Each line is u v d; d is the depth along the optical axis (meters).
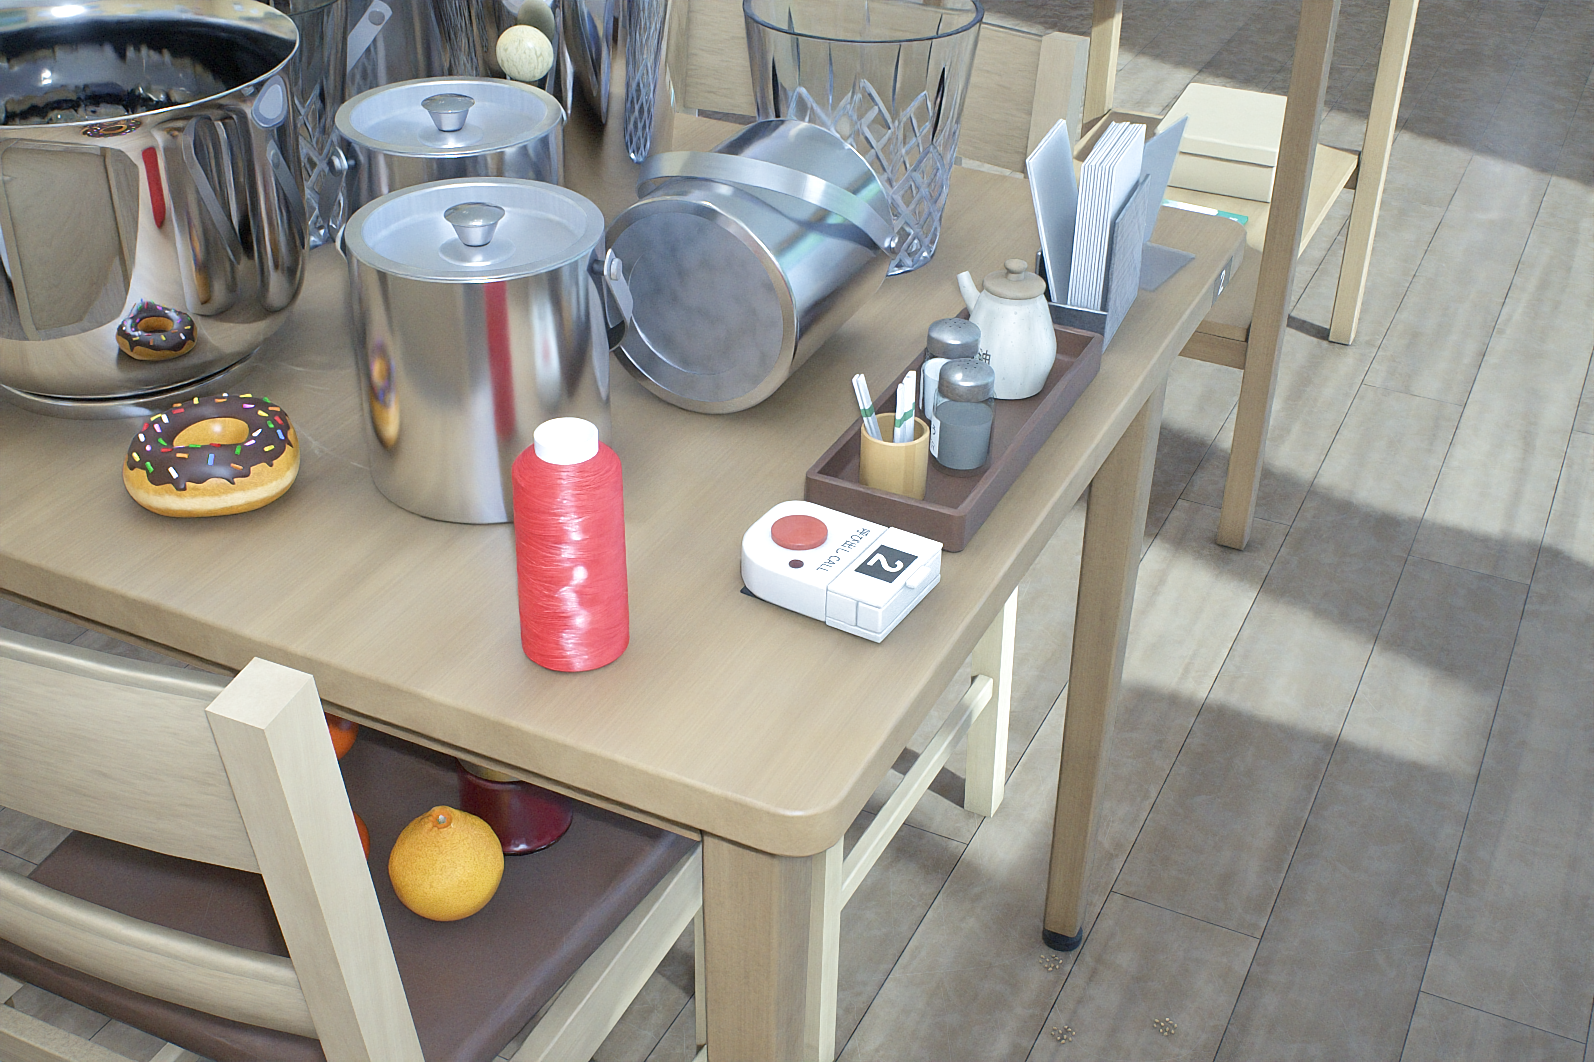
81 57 1.224
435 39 1.328
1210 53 4.094
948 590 1.004
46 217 1.033
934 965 1.764
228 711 0.777
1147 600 2.288
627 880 1.208
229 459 1.029
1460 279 3.110
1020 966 1.765
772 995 0.977
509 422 1.018
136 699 0.799
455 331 0.985
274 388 1.181
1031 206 1.456
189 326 1.098
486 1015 1.105
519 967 1.137
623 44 1.288
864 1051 1.672
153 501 1.032
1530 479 2.555
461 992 1.119
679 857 1.254
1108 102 2.882
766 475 1.102
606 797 0.961
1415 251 3.204
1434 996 1.741
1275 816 1.953
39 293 1.057
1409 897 1.853
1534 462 2.595
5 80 1.206
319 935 0.857
